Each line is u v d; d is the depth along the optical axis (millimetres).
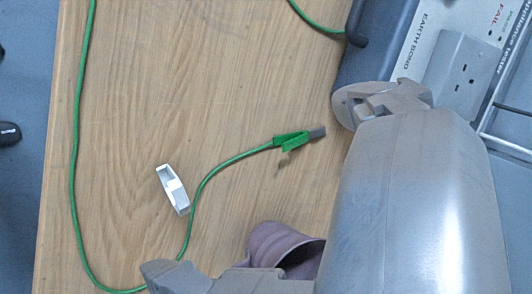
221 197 440
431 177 86
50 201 346
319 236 555
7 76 1047
